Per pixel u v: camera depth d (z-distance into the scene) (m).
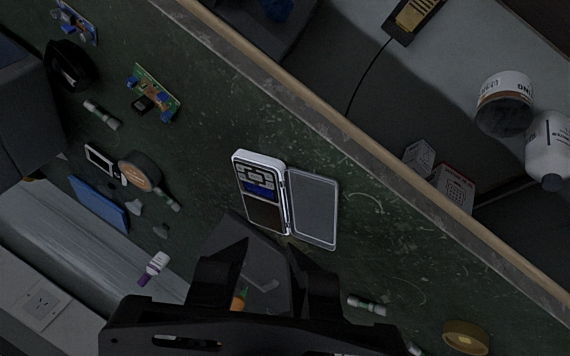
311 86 1.054
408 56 0.847
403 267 0.351
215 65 0.283
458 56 0.791
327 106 0.308
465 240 0.290
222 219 0.459
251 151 0.341
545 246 0.793
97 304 0.784
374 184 0.288
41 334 0.692
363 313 0.473
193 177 0.441
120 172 0.524
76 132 0.530
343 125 0.306
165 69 0.318
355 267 0.398
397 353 0.156
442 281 0.335
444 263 0.314
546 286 0.318
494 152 0.910
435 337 0.420
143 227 0.707
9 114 0.404
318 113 0.289
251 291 0.611
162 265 0.748
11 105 0.398
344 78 0.978
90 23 0.323
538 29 0.779
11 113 0.406
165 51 0.301
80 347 0.708
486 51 0.756
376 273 0.384
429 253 0.315
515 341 0.344
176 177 0.466
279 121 0.292
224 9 0.939
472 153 0.944
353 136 0.307
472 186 0.986
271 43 0.963
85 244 0.833
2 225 0.781
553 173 0.665
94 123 0.475
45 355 0.705
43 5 0.343
